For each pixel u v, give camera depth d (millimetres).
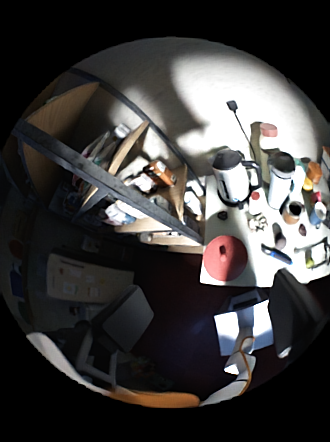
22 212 514
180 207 485
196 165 591
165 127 393
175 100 263
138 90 214
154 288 1446
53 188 580
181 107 291
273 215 353
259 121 240
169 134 428
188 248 1279
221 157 341
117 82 156
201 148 476
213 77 135
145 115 324
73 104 131
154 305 1332
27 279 507
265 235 354
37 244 835
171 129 400
